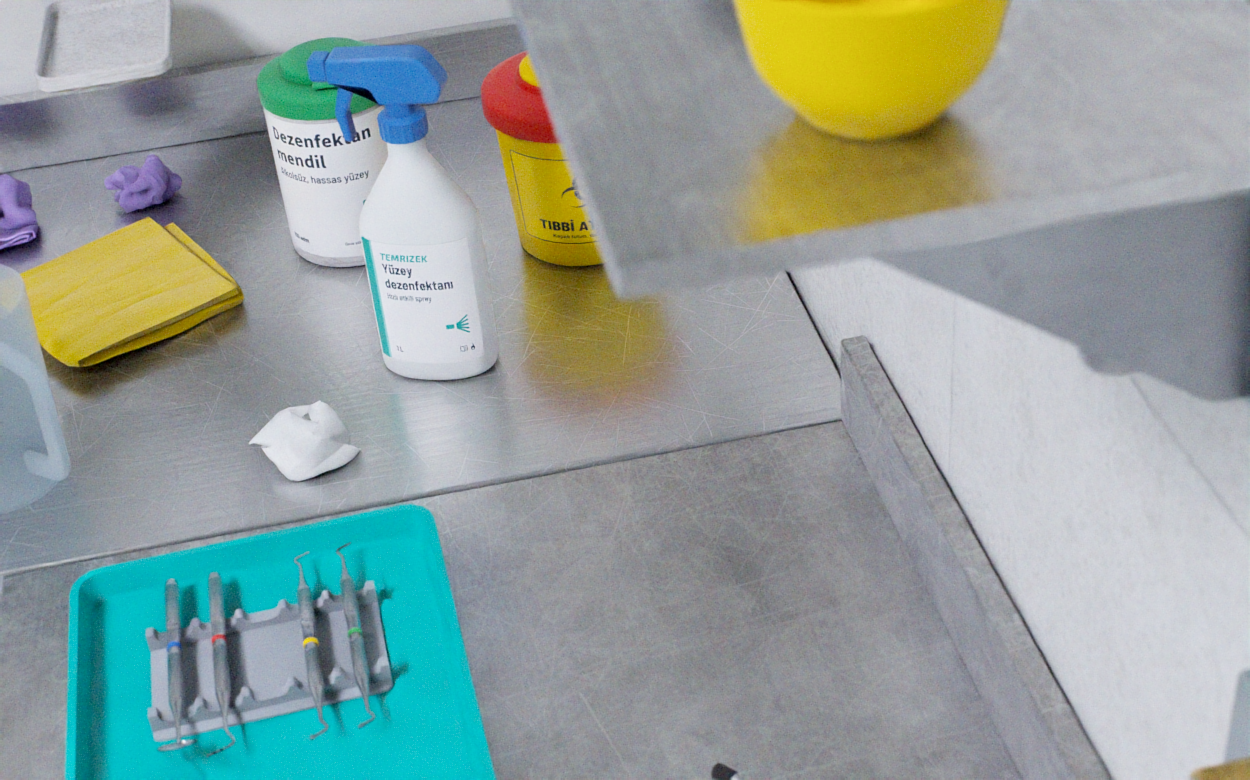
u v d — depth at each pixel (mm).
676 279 532
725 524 1213
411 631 1150
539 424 1320
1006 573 1042
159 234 1547
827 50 539
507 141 1440
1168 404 775
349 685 1108
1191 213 642
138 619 1179
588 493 1251
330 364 1403
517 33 1724
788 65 552
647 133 592
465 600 1173
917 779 1022
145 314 1445
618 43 648
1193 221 644
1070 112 581
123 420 1365
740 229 539
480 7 1723
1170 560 803
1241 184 553
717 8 666
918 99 551
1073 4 645
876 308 1223
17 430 1365
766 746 1051
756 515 1218
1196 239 649
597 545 1206
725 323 1407
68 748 1063
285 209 1525
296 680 1104
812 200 549
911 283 1129
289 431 1300
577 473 1270
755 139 583
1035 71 606
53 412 1380
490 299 1358
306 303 1477
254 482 1291
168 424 1356
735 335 1392
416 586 1184
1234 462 722
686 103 607
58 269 1513
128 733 1097
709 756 1048
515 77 1442
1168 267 654
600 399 1339
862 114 556
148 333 1439
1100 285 652
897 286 1162
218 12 1676
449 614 1131
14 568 1235
